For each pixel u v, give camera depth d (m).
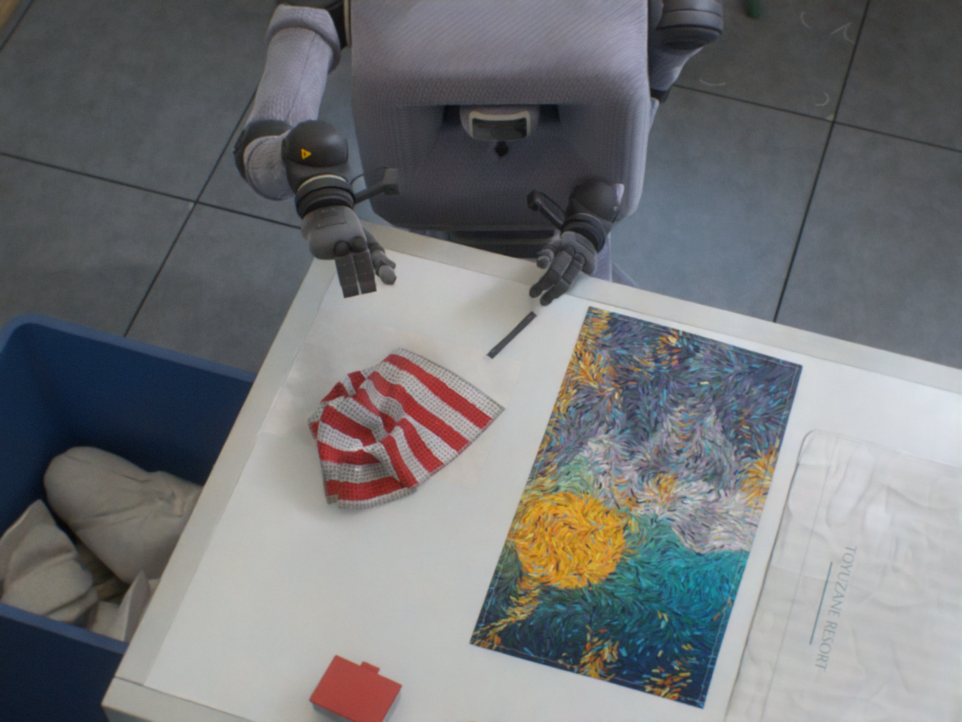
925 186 3.722
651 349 2.479
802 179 3.739
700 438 2.398
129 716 2.205
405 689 2.210
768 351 2.474
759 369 2.456
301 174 1.985
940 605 2.250
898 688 2.189
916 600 2.254
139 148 3.830
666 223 3.683
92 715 2.836
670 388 2.443
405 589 2.286
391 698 2.166
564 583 2.284
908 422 2.405
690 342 2.484
